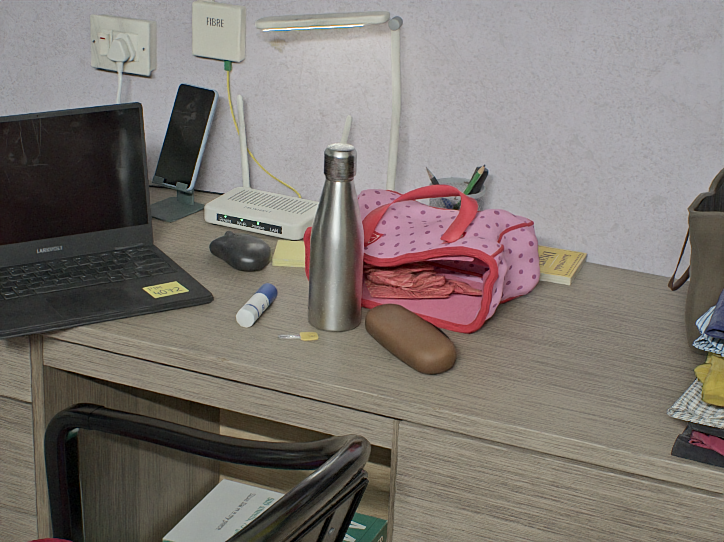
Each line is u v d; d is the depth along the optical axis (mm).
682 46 2084
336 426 1870
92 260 2107
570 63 2155
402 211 2098
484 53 2201
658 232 2184
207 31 2343
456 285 2036
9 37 2520
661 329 2007
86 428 1949
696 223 1851
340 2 2264
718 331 1627
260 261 2118
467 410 1765
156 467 2383
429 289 2043
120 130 2125
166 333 1928
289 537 1502
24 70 2529
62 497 2008
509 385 1831
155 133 2467
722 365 1652
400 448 1800
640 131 2146
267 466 1828
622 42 2115
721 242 1848
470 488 1780
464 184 2249
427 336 1856
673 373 1882
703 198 1895
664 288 2141
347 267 1920
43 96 2531
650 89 2121
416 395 1796
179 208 2350
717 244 1854
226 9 2317
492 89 2214
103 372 1987
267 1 2311
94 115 2103
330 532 1621
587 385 1840
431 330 1870
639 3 2088
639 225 2192
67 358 2003
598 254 2232
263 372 1847
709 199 1909
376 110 2298
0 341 2037
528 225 2041
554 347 1939
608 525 1723
